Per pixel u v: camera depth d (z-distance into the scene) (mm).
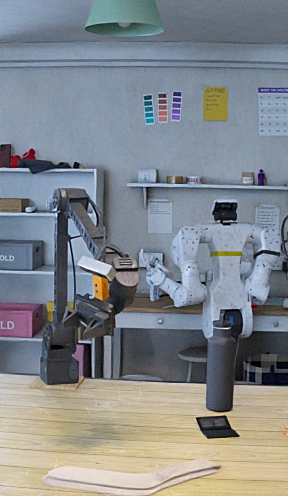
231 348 2119
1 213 4770
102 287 1791
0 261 4812
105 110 5040
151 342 5143
